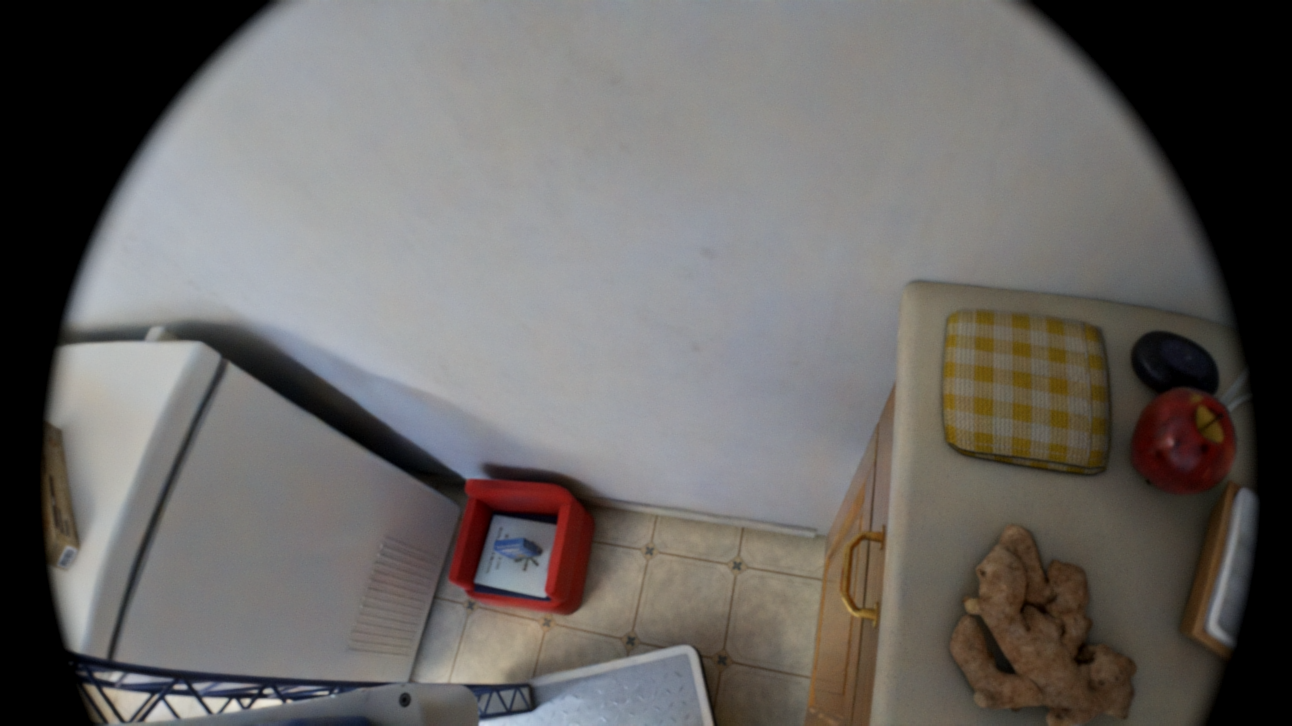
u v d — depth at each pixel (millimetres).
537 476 1329
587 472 1210
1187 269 354
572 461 1157
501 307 646
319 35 332
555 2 298
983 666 328
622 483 1234
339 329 784
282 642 946
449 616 1414
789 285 507
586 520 1358
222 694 544
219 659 817
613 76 342
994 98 294
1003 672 339
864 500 725
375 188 485
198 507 764
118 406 731
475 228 518
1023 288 436
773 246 464
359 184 483
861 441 783
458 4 306
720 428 842
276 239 588
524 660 1332
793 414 749
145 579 686
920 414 415
